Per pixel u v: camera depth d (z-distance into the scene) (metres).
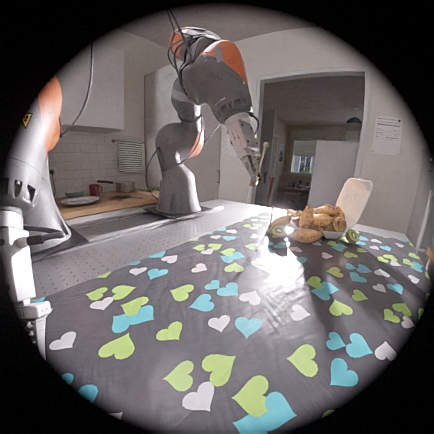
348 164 2.014
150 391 0.217
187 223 0.900
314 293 0.431
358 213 0.767
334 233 0.744
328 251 0.658
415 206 1.122
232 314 0.363
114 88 1.344
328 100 3.285
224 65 0.404
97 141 1.631
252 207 1.302
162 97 1.742
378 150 1.364
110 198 1.467
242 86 0.424
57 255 0.537
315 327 0.333
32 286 0.165
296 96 3.297
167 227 0.834
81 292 0.391
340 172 2.081
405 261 0.585
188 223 0.901
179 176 0.936
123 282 0.441
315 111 4.087
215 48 0.403
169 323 0.334
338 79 2.376
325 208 0.781
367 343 0.289
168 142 0.875
